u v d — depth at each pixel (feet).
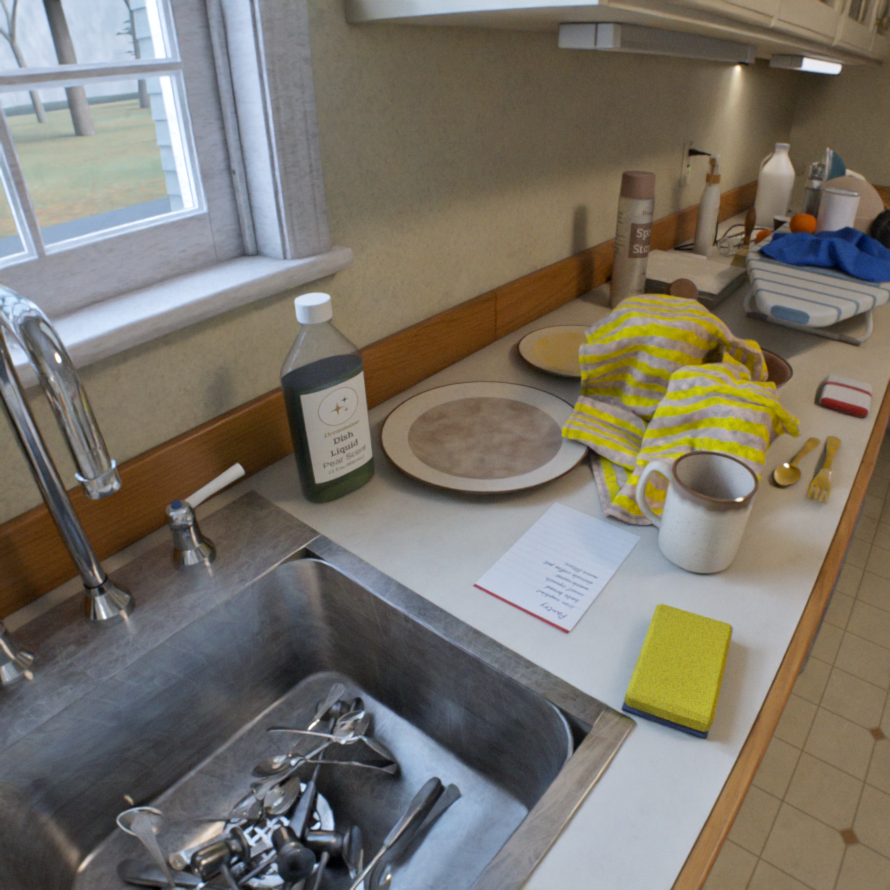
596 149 3.826
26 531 1.798
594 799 1.370
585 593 1.927
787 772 4.272
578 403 2.728
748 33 2.504
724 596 1.897
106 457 1.113
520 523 2.221
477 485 2.319
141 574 1.997
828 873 3.641
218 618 1.905
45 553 1.870
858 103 6.851
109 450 2.017
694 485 2.085
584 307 4.005
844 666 5.043
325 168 2.316
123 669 1.675
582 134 3.639
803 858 3.737
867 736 4.461
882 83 6.597
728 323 3.788
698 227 4.885
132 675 1.701
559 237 3.836
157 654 1.754
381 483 2.433
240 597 1.955
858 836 3.823
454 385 2.966
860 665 5.038
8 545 1.763
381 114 2.425
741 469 1.964
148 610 1.863
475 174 3.011
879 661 5.057
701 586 1.938
